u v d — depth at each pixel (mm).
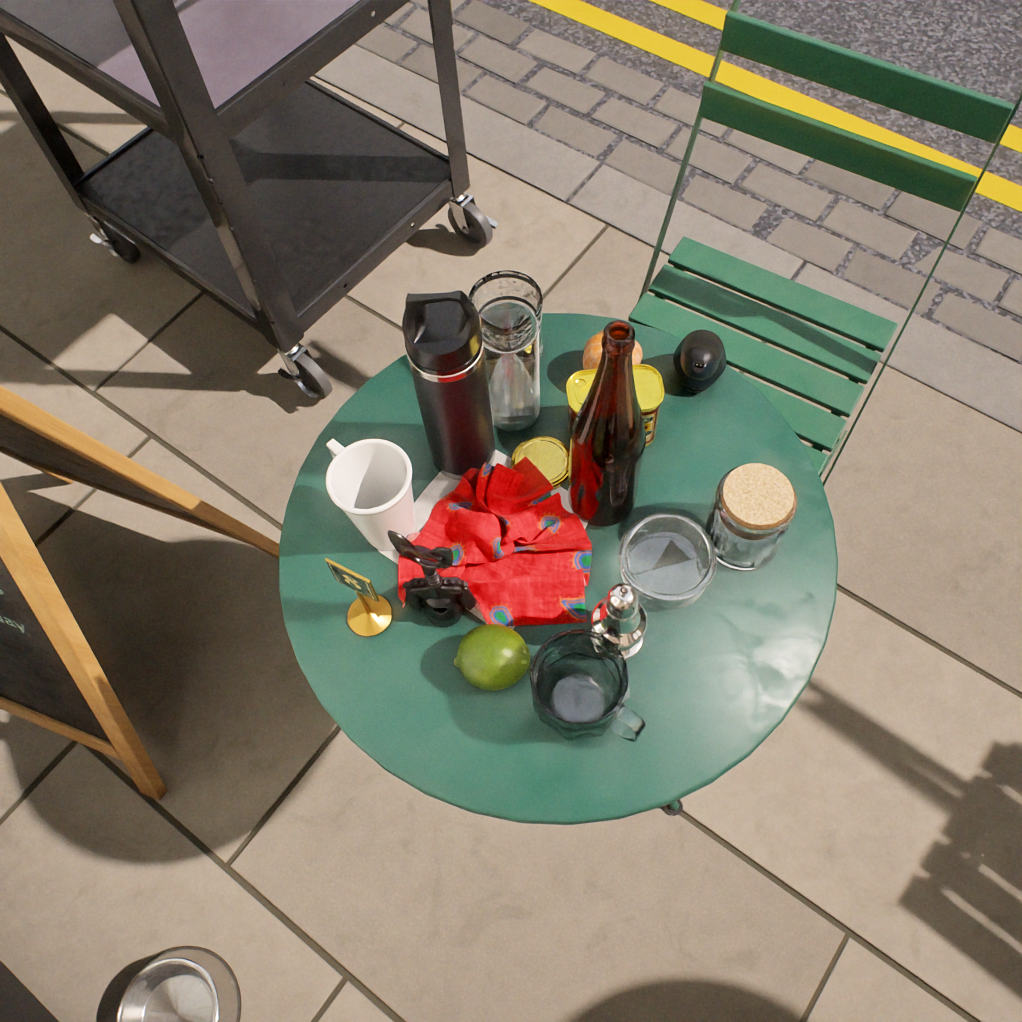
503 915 1492
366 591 896
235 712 1665
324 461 1066
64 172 1945
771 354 1437
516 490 1030
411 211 1945
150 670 1708
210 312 2098
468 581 979
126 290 2138
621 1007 1426
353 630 965
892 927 1463
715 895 1494
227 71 1462
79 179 2028
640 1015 1420
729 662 938
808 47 1229
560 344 1131
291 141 2068
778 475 921
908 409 1910
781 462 1043
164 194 2006
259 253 1638
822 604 963
